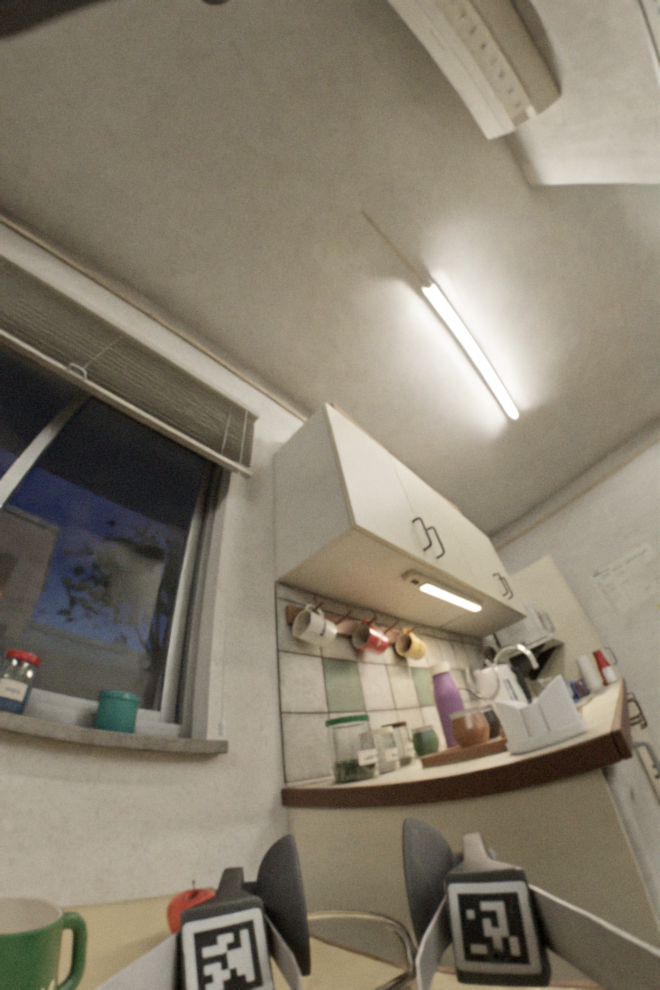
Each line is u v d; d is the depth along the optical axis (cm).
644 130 48.4
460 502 279.3
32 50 51.1
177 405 92.5
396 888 28.7
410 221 125.2
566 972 12.3
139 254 120.0
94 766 34.2
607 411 221.6
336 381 183.3
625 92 43.4
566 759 25.3
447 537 125.6
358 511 79.1
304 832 43.0
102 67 63.7
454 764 43.5
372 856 33.6
